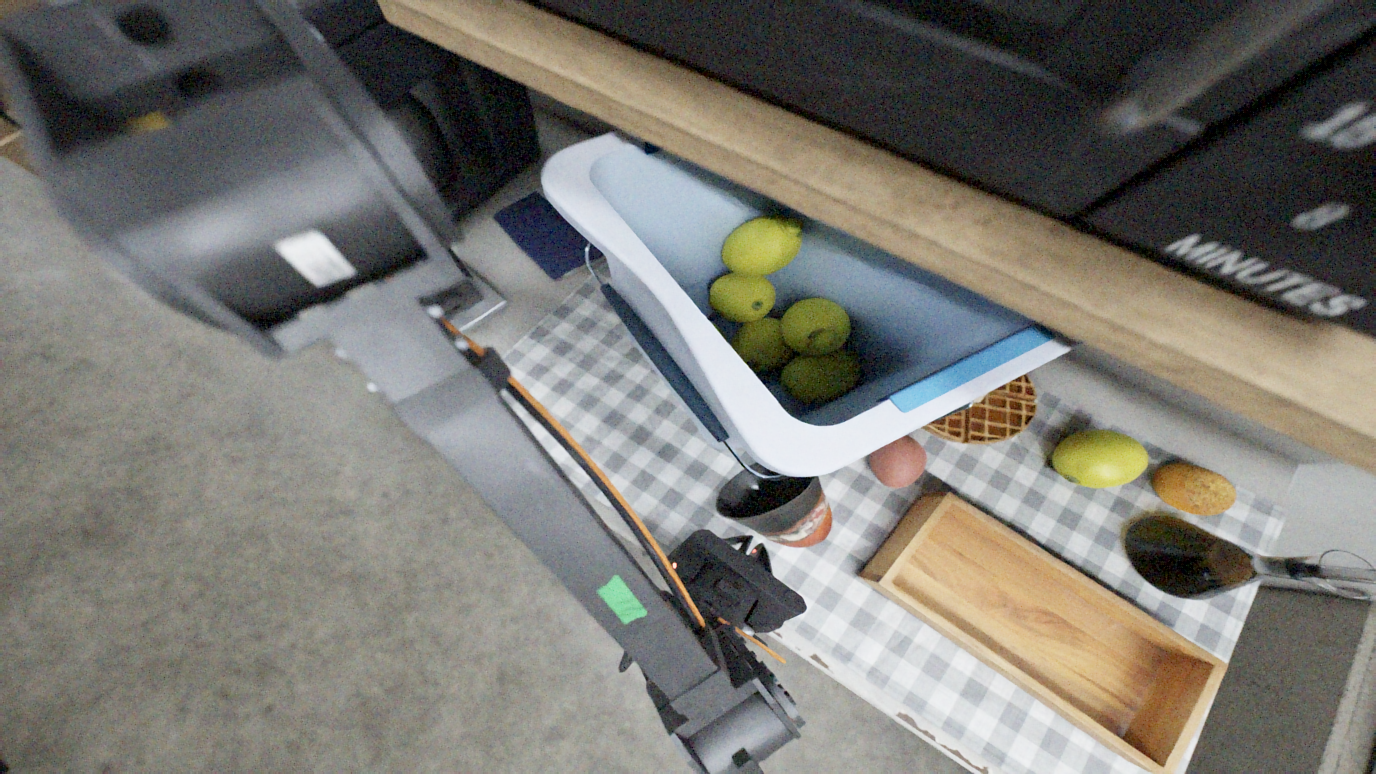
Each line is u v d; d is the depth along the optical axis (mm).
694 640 240
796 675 1275
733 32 188
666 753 1216
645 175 382
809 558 546
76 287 1768
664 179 397
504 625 1330
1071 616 511
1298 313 178
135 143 117
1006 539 512
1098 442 531
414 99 604
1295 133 126
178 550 1417
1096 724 442
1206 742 768
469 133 684
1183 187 149
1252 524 553
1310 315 160
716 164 226
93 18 145
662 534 558
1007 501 566
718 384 275
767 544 553
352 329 153
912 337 461
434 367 164
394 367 160
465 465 177
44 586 1386
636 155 356
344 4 415
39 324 1712
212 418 1569
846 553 548
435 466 1499
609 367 638
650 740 1226
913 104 173
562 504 195
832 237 479
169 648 1321
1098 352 604
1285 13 89
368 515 1446
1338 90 116
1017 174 174
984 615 512
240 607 1357
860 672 504
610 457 593
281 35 157
